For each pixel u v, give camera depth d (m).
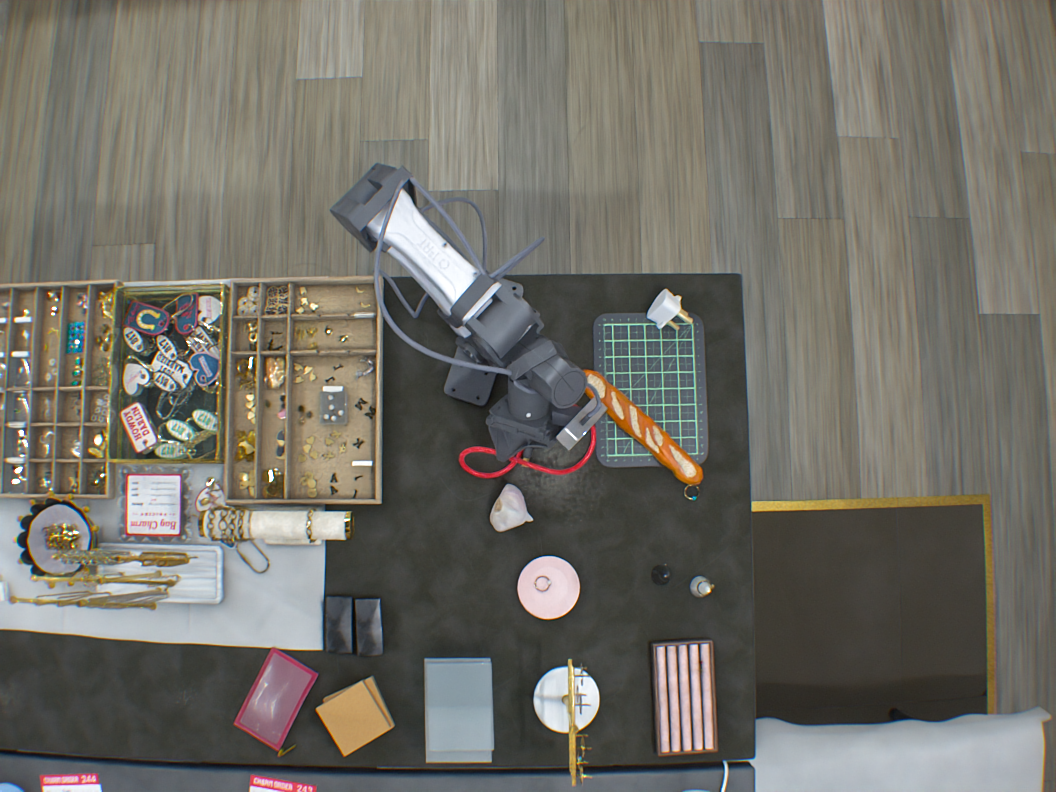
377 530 1.533
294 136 2.553
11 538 1.527
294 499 1.510
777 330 2.492
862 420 2.464
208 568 1.509
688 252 2.517
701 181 2.542
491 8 2.602
